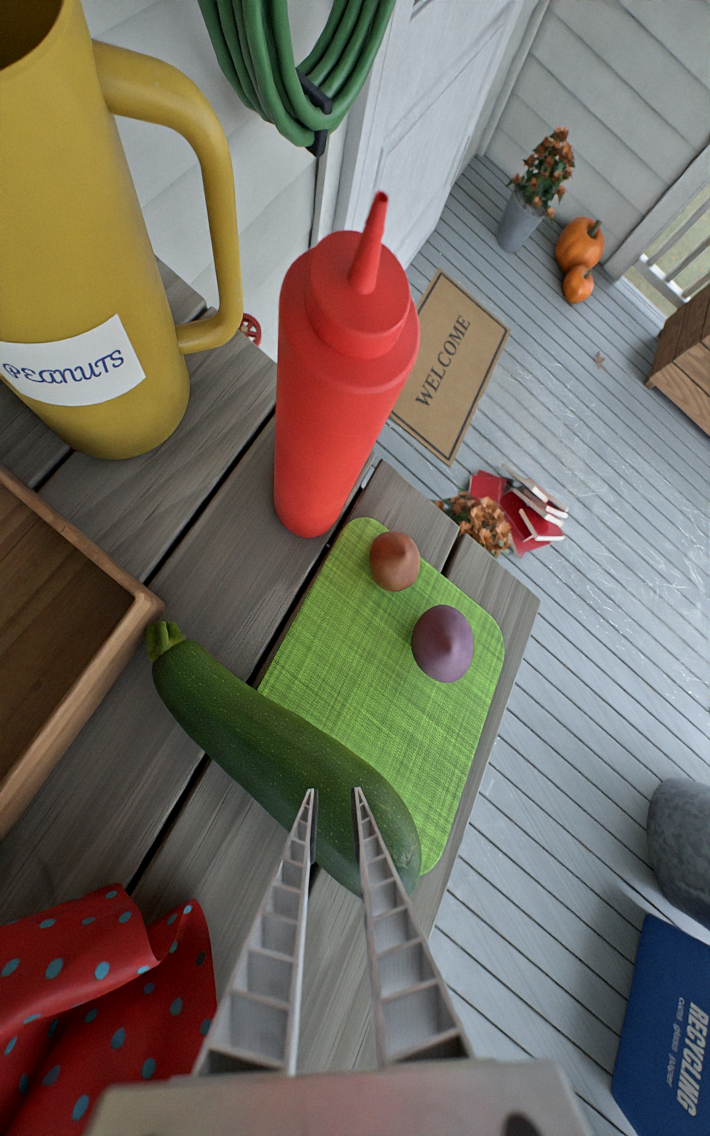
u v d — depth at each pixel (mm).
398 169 879
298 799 179
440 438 1391
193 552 242
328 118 413
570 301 1746
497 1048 978
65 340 154
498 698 270
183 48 350
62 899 187
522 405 1540
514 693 1227
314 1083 53
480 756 257
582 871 1143
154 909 195
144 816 203
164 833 308
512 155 1818
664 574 1511
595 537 1470
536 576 1357
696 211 1575
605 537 1481
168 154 386
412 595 271
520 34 1458
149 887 197
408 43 614
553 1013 1030
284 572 254
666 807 1202
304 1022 200
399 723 247
